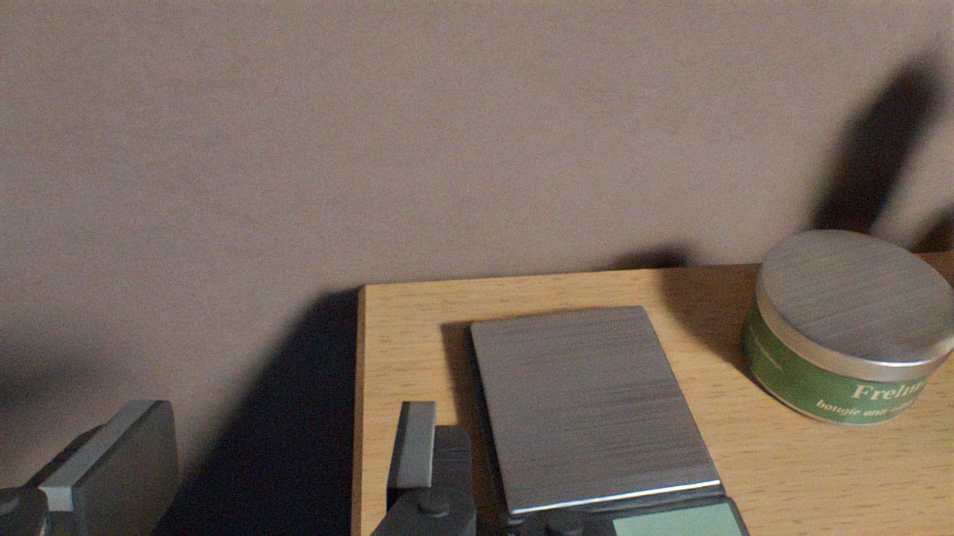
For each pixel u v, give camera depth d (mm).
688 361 321
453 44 316
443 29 311
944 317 283
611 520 249
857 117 361
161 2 293
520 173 365
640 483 258
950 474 282
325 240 383
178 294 400
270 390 462
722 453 288
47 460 490
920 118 364
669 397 284
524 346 302
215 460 507
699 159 369
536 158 360
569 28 316
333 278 402
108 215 361
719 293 351
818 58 336
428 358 321
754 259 421
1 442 473
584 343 304
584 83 334
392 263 398
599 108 344
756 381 313
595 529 105
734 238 408
